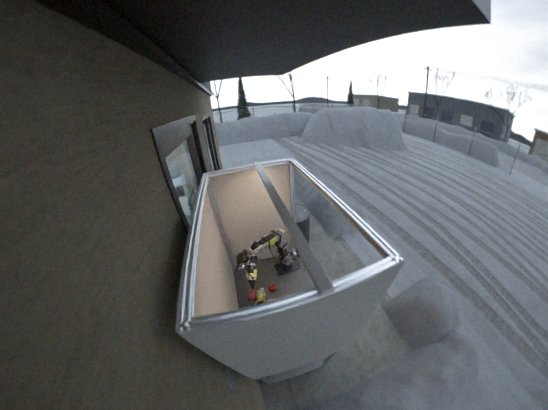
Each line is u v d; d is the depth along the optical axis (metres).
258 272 1.505
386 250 0.472
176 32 0.411
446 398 0.639
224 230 1.348
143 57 0.431
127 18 0.224
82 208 0.205
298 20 0.464
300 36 0.631
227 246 1.396
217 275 0.859
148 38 0.367
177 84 0.900
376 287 0.454
